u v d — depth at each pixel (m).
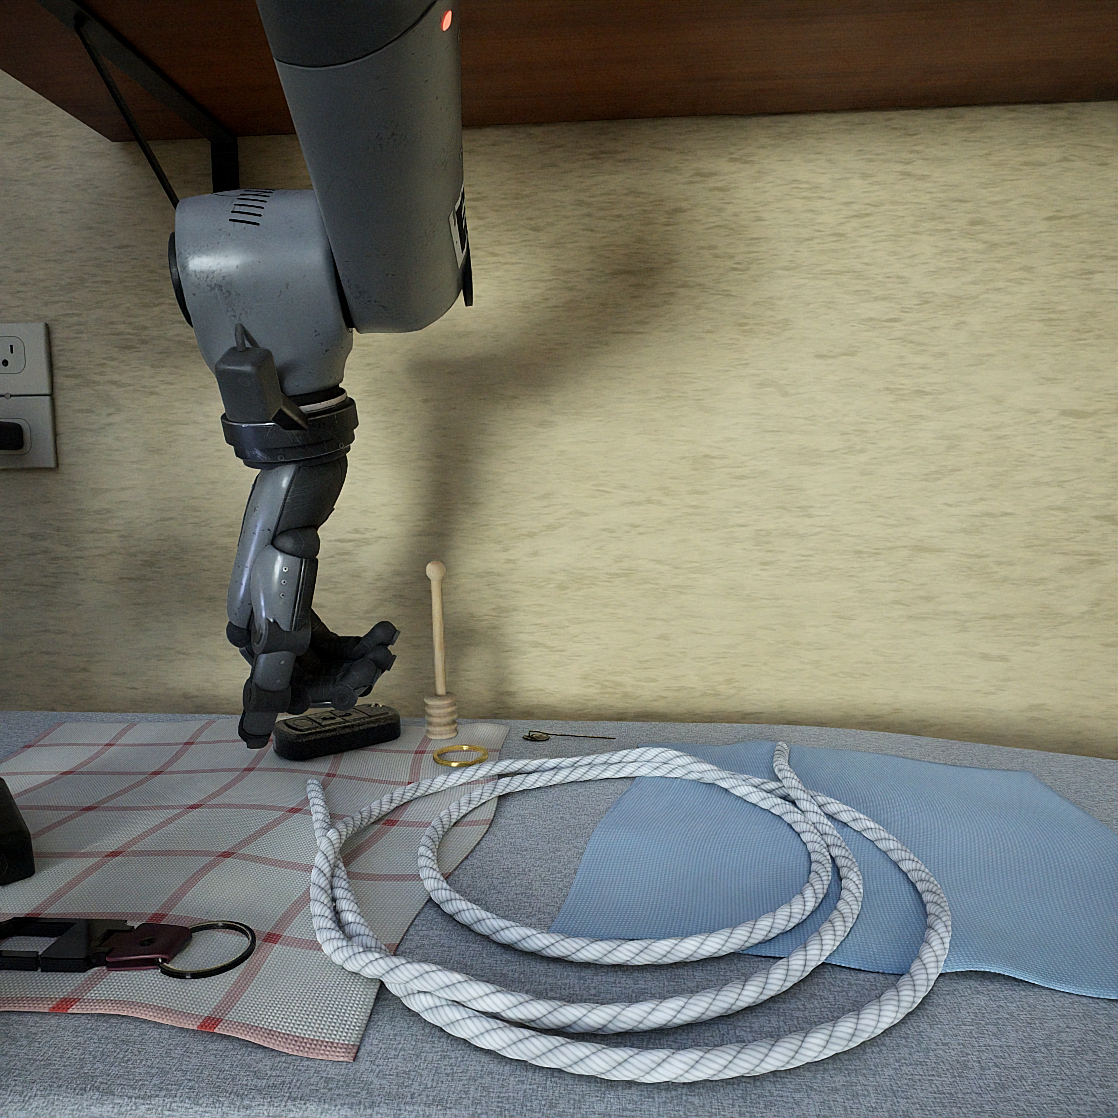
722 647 0.633
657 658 0.638
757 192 0.597
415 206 0.300
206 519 0.658
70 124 0.635
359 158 0.267
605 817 0.388
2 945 0.287
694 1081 0.221
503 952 0.281
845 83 0.542
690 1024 0.244
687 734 0.517
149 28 0.470
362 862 0.346
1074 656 0.612
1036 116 0.577
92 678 0.680
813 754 0.475
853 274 0.598
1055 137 0.577
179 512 0.659
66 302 0.650
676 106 0.574
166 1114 0.213
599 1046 0.222
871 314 0.599
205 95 0.552
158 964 0.268
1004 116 0.578
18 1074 0.225
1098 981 0.260
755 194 0.598
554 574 0.639
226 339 0.367
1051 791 0.418
